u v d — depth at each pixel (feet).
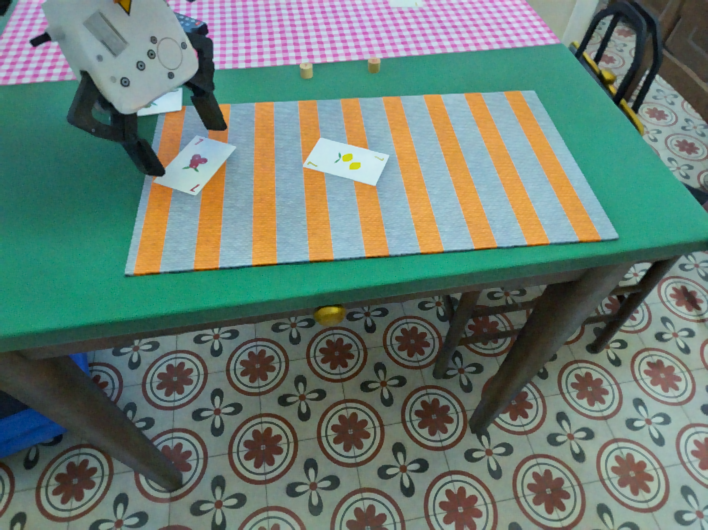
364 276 1.404
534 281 1.822
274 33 2.222
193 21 2.122
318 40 2.195
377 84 1.999
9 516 3.167
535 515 3.252
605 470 3.440
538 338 2.317
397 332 4.073
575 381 3.846
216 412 3.620
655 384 3.848
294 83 1.988
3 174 1.621
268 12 2.342
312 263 1.428
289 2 2.409
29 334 1.271
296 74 2.028
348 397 3.717
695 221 1.572
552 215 1.553
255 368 3.843
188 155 1.676
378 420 3.615
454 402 3.715
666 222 1.566
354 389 3.758
